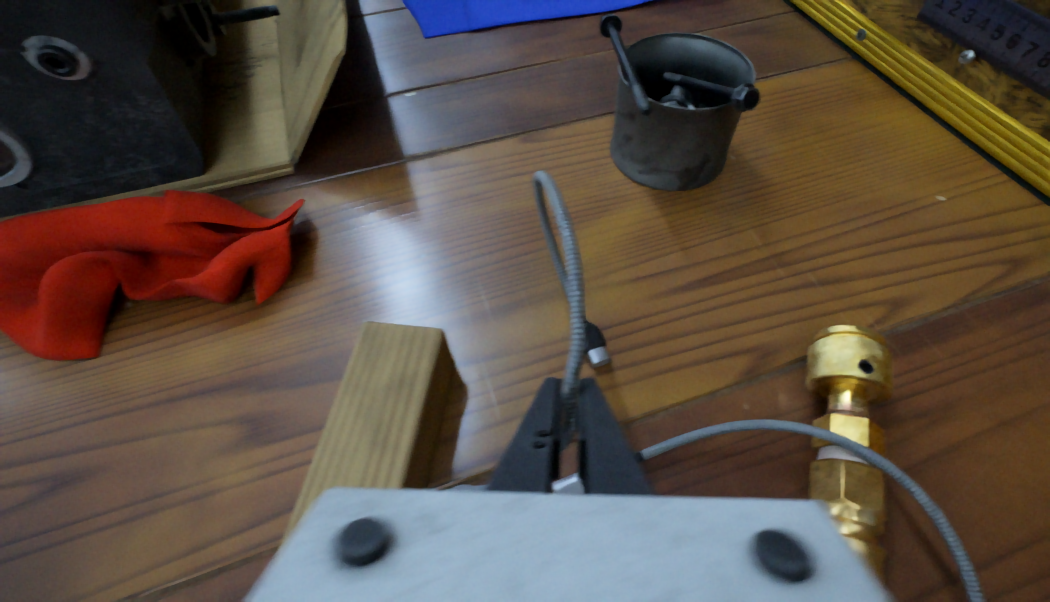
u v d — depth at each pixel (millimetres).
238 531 193
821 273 260
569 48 383
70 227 241
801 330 241
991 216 281
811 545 57
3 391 227
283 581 53
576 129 328
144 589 183
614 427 120
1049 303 248
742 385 226
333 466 175
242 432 215
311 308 251
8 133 248
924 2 321
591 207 288
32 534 194
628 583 53
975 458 206
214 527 194
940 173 301
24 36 222
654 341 238
